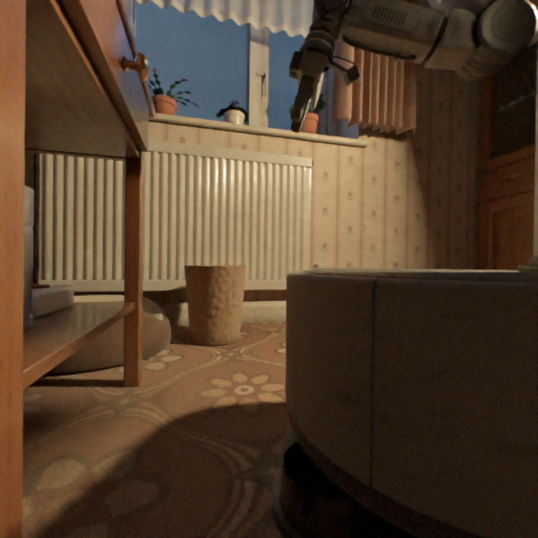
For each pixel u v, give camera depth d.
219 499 0.305
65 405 0.500
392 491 0.130
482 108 1.463
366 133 1.364
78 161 1.016
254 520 0.281
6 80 0.173
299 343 0.185
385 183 1.392
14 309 0.183
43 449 0.382
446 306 0.118
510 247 1.325
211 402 0.518
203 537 0.263
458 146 1.498
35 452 0.376
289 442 0.237
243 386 0.588
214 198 1.134
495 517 0.111
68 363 0.626
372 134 1.372
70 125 0.440
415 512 0.126
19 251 0.187
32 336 0.306
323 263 1.316
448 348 0.118
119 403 0.510
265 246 1.189
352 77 0.544
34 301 0.396
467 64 0.530
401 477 0.127
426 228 1.453
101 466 0.352
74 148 0.530
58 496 0.306
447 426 0.118
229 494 0.312
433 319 0.120
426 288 0.122
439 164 1.469
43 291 0.422
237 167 1.155
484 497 0.112
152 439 0.407
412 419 0.125
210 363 0.720
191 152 1.109
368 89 1.251
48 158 0.993
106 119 0.420
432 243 1.463
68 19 0.268
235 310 0.896
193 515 0.286
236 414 0.478
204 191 1.124
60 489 0.316
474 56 0.509
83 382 0.596
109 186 1.041
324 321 0.160
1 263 0.170
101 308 0.496
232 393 0.555
